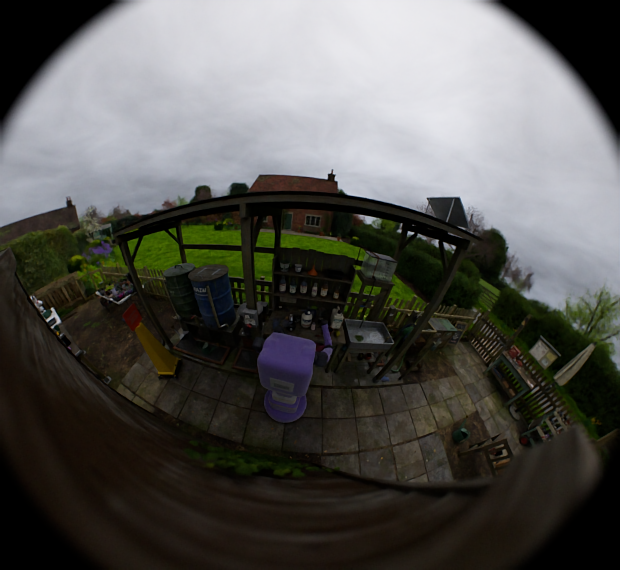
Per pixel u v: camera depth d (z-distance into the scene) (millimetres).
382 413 1570
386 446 1153
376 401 1742
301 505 133
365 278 1856
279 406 1320
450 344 2670
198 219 15632
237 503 98
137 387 1137
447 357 2453
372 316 2609
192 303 1949
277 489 214
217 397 1525
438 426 1225
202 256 6064
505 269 18860
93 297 2098
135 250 1130
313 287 1858
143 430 254
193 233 10796
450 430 1107
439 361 2373
